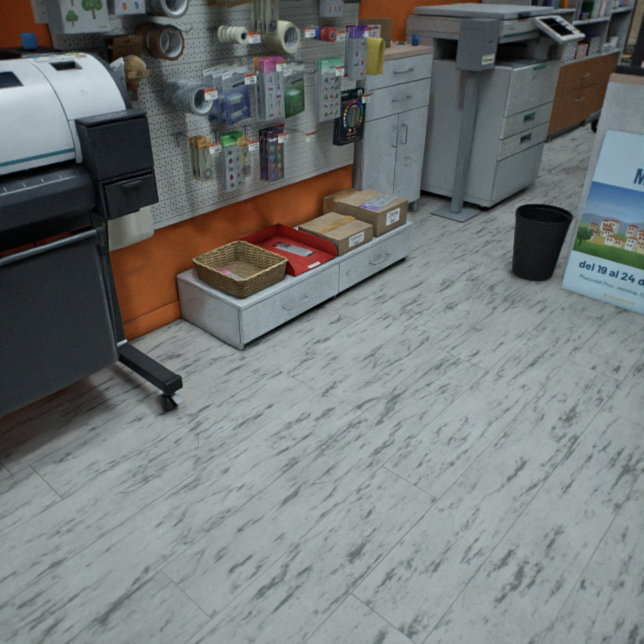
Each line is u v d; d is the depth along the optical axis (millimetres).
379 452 1806
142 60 1822
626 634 1320
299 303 2361
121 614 1353
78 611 1359
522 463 1770
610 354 2266
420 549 1508
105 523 1572
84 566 1460
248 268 2419
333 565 1467
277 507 1622
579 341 2343
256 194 2534
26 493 1659
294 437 1861
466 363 2210
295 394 2046
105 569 1453
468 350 2284
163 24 1824
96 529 1555
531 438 1863
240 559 1480
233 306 2190
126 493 1661
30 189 1401
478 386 2090
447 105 3425
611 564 1473
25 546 1509
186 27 2016
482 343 2327
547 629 1329
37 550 1499
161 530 1554
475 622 1342
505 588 1415
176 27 1843
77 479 1705
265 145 2276
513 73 3112
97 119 1441
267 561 1475
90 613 1355
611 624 1340
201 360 2217
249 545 1515
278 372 2155
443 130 3503
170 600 1384
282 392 2055
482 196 3499
